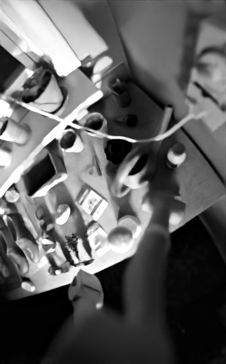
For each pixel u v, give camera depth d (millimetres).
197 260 1143
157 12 176
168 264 1231
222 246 921
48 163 577
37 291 622
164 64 307
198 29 146
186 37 180
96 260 529
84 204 565
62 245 587
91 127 549
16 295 682
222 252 976
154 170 443
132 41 332
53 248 553
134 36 303
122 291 1344
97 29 311
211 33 110
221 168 400
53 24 238
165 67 314
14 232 639
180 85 320
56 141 650
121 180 345
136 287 117
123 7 224
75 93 380
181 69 268
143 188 498
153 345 59
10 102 446
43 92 296
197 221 1181
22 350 1843
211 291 1045
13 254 621
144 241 190
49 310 1640
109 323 72
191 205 439
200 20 129
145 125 515
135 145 522
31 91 288
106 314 81
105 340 59
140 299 103
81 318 69
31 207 668
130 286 124
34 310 1741
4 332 2062
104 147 562
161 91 439
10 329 1972
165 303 1180
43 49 287
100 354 50
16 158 439
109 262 511
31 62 367
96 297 331
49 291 1658
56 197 618
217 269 1062
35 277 631
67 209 548
